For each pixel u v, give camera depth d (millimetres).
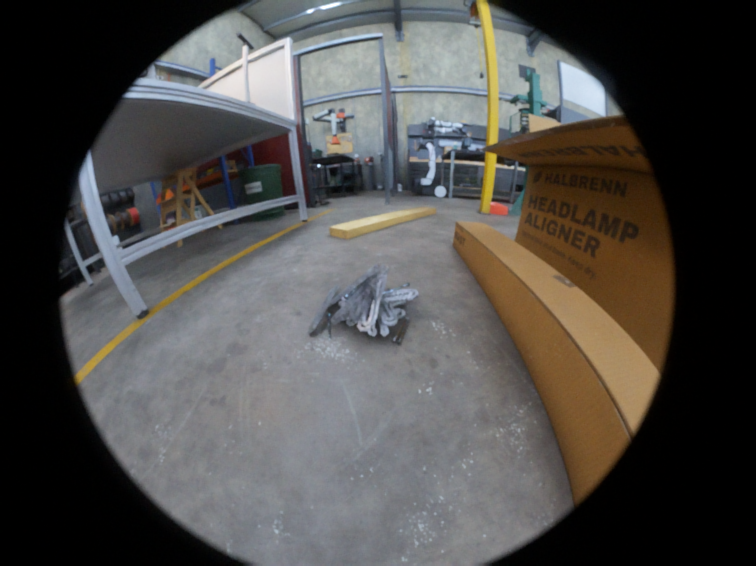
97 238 238
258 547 72
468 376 250
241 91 958
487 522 89
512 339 296
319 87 4426
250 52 2696
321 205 2516
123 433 123
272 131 1083
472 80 3593
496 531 77
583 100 840
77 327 306
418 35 3080
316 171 2519
